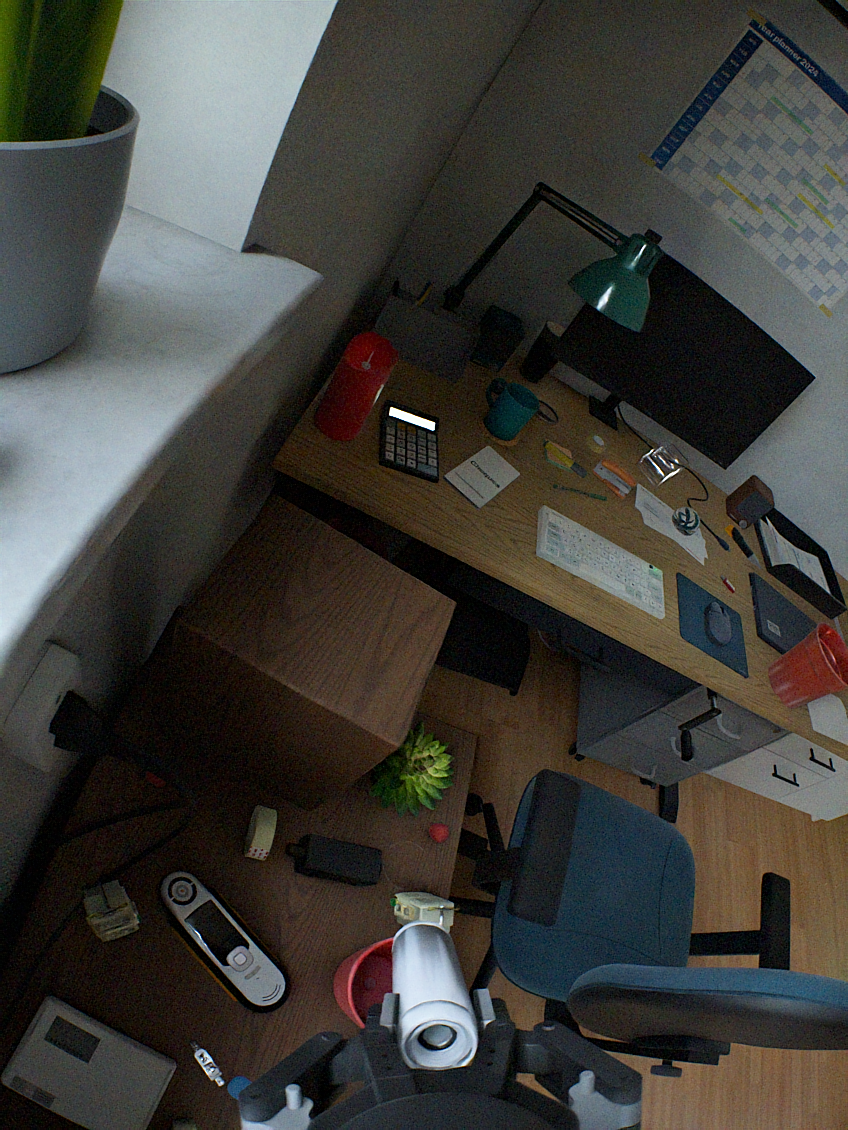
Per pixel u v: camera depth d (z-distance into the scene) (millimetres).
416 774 602
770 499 1454
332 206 499
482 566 950
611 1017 651
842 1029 404
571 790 863
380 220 807
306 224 456
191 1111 376
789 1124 1278
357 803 636
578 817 1067
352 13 246
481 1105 110
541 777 859
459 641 1682
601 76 913
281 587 446
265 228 365
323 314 828
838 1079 1454
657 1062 1262
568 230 1195
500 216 1199
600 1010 646
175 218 331
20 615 168
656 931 995
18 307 182
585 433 1361
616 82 916
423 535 921
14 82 122
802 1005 421
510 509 1048
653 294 1047
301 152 332
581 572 1026
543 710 1788
